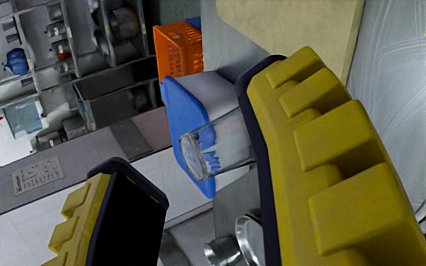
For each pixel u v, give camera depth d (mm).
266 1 441
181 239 2623
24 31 3114
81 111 3476
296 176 53
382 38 330
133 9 3220
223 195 851
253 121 71
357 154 50
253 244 773
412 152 346
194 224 2725
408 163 355
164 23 3265
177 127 668
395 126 355
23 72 2939
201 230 2681
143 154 2106
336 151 50
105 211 84
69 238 82
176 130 680
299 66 70
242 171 668
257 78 78
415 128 333
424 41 290
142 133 2254
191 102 561
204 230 2680
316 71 70
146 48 3354
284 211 51
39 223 1937
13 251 1936
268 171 60
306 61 70
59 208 1960
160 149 2135
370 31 340
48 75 3478
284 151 58
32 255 2029
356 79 381
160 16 3288
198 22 2137
